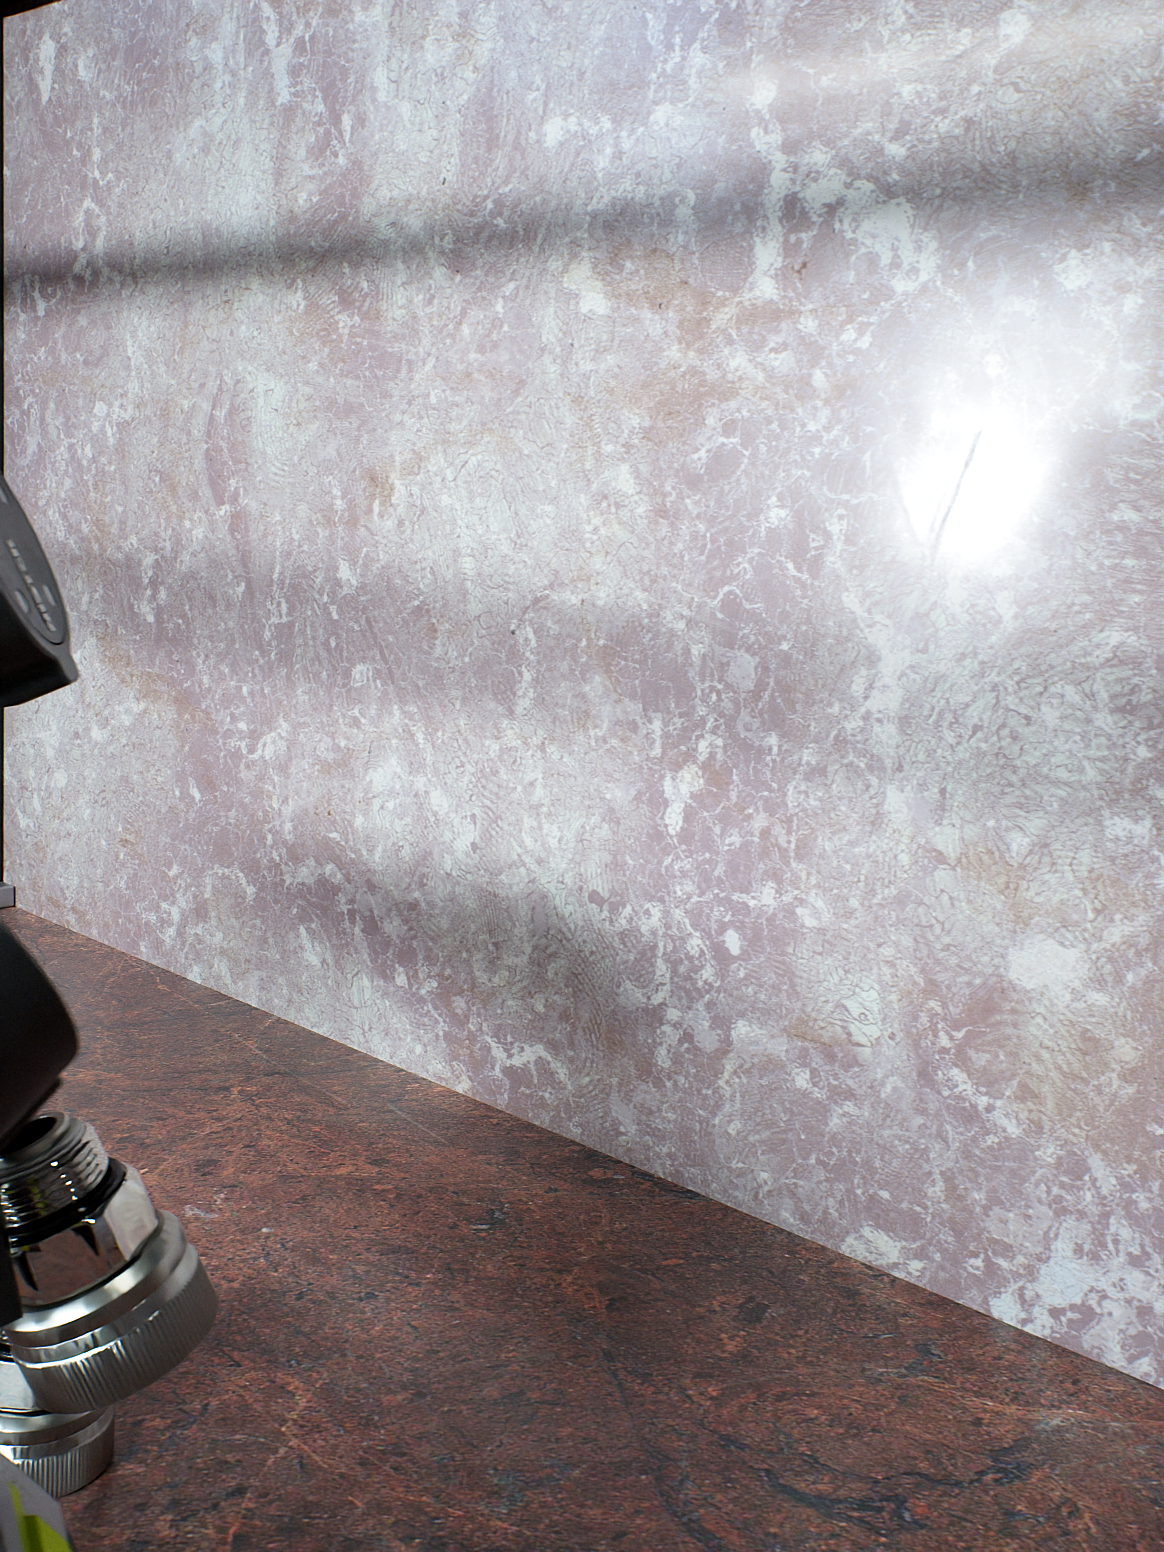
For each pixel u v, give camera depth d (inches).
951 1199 28.10
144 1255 16.58
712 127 29.74
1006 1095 27.20
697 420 30.52
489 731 35.08
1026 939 26.72
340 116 36.79
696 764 31.20
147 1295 16.40
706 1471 22.70
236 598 41.02
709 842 31.14
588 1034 33.77
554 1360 25.39
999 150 25.93
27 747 48.92
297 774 39.88
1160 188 24.23
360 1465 22.33
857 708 28.60
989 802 26.98
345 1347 25.39
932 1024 28.07
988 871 27.09
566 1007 34.15
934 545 27.29
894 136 27.20
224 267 40.24
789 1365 25.70
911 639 27.74
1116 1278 26.12
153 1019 40.41
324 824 39.30
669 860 31.87
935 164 26.72
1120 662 25.23
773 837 30.09
